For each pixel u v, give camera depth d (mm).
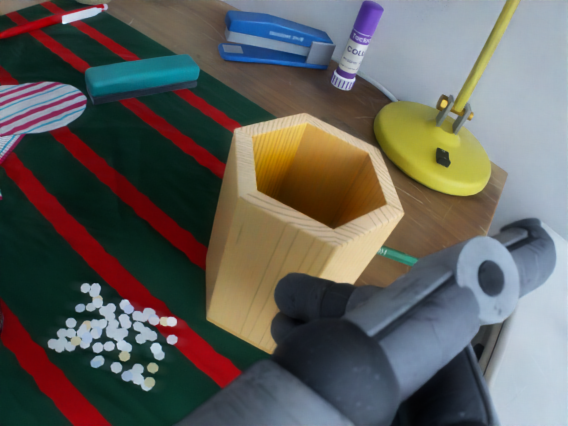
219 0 514
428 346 69
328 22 473
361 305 78
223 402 60
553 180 409
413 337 69
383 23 435
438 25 401
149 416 179
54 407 168
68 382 178
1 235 217
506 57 376
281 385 60
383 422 62
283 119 187
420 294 74
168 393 190
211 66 395
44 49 348
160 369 196
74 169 265
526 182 430
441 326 71
